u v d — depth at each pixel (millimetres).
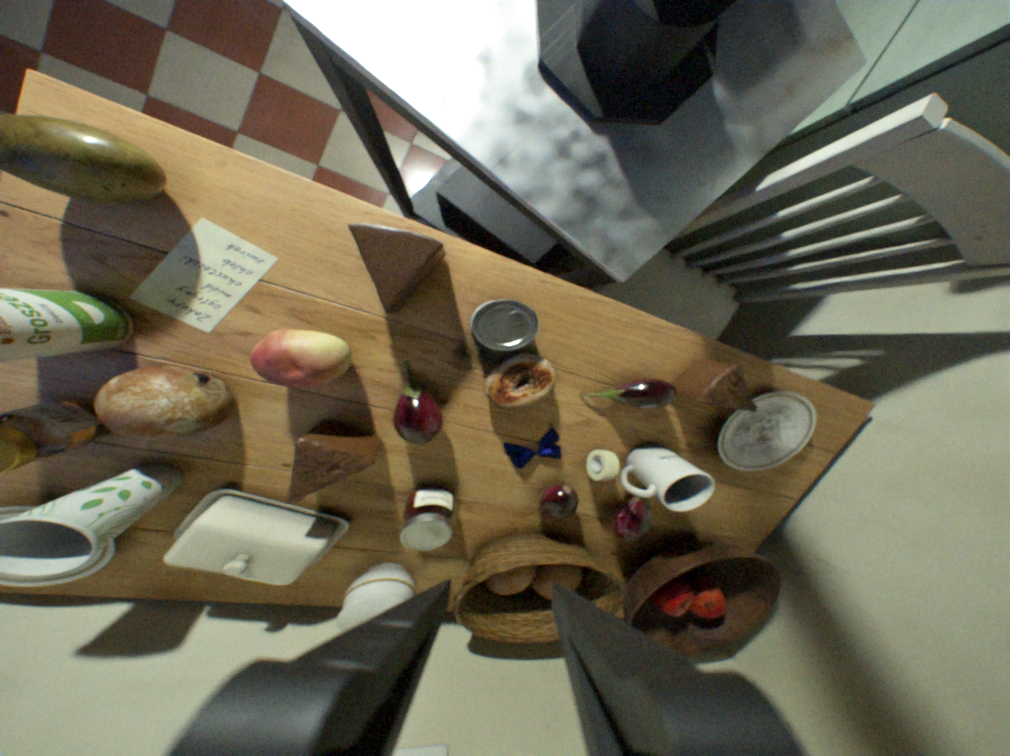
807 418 527
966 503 475
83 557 279
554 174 353
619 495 516
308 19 275
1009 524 436
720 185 396
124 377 292
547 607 508
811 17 358
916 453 542
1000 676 395
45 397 316
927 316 611
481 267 363
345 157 898
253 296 326
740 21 345
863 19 505
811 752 493
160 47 760
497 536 490
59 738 292
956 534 470
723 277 1148
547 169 350
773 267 977
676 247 1112
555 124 338
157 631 388
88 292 297
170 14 747
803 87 380
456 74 308
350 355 332
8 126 209
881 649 481
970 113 402
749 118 378
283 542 359
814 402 543
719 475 550
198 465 366
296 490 332
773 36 356
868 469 584
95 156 227
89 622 376
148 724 317
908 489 531
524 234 827
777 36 357
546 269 966
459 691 429
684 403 486
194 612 419
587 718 72
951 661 427
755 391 508
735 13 341
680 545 535
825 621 544
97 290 299
